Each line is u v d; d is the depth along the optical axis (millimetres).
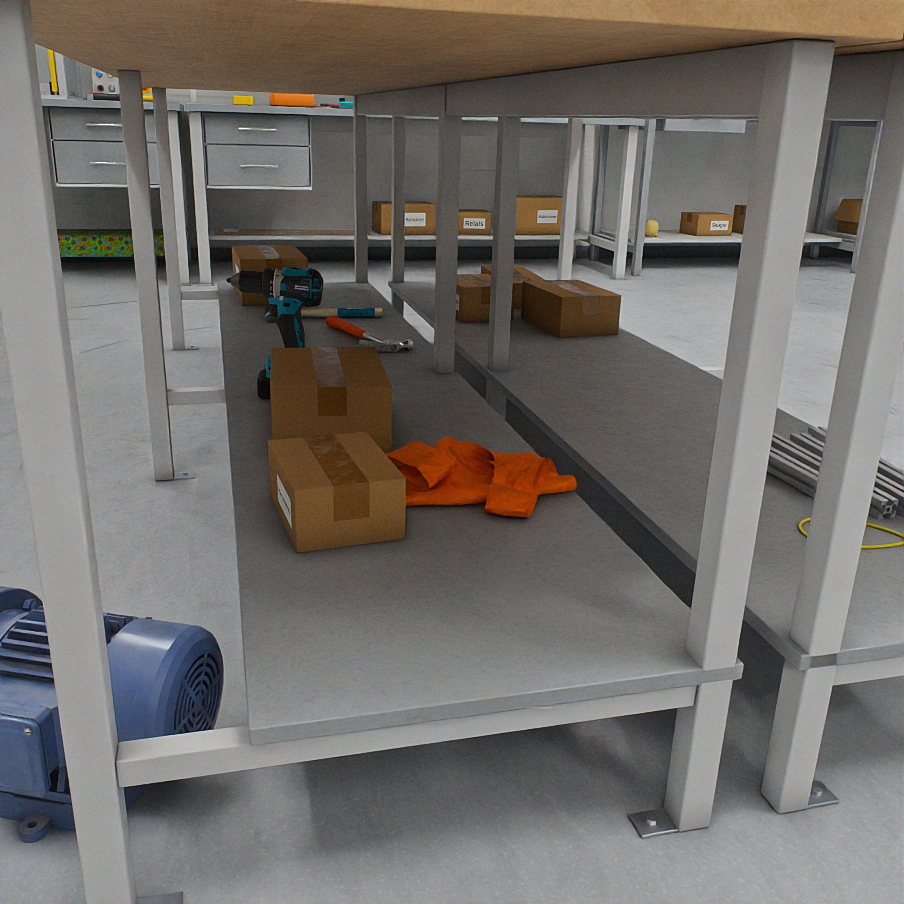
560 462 2143
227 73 1688
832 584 954
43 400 687
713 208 5604
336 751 872
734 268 5271
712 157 5487
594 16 664
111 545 1662
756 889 952
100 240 4408
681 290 4493
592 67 1139
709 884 957
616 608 1063
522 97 1397
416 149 5028
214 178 4090
